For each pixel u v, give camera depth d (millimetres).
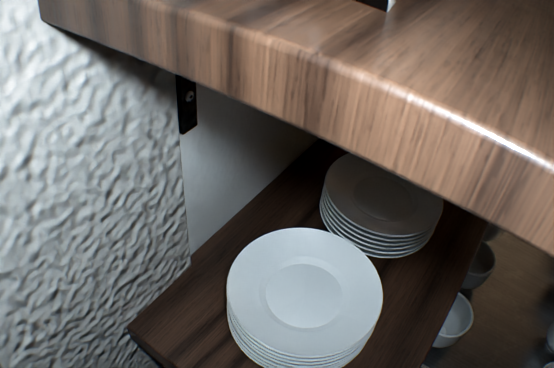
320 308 355
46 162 232
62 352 312
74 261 286
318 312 352
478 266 667
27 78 197
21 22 178
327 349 319
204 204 425
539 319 615
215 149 398
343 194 452
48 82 209
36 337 280
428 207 443
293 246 392
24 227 236
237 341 358
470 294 653
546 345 580
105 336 356
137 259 350
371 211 444
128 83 259
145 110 283
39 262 257
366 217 432
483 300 644
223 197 450
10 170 212
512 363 561
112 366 386
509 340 590
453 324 593
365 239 420
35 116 212
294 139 530
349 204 443
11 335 257
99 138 260
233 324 349
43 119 217
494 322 615
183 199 368
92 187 273
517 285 665
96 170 269
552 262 701
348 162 483
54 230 259
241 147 435
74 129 239
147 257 361
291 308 354
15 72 189
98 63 232
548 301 640
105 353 366
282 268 382
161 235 364
